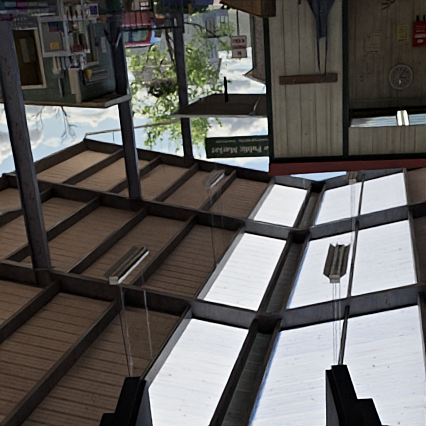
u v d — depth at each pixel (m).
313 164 6.904
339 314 11.793
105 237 15.217
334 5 6.420
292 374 10.444
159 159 21.618
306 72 6.679
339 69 6.622
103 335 11.200
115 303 11.842
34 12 10.014
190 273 14.066
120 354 10.731
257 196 19.983
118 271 8.904
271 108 6.850
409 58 9.761
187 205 18.214
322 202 20.055
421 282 11.410
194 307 12.174
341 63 6.599
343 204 19.161
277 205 19.465
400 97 9.974
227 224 16.860
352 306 11.702
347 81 6.644
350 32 9.754
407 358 9.878
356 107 10.121
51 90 14.608
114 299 11.995
